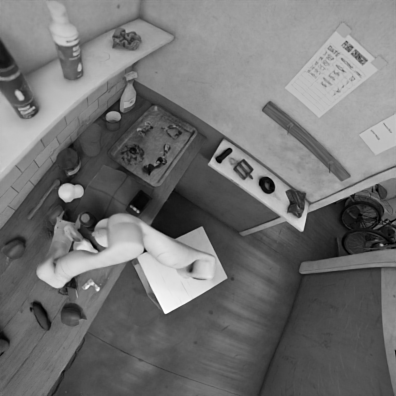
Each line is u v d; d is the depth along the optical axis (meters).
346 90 0.630
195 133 1.199
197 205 2.099
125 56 0.633
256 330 1.858
